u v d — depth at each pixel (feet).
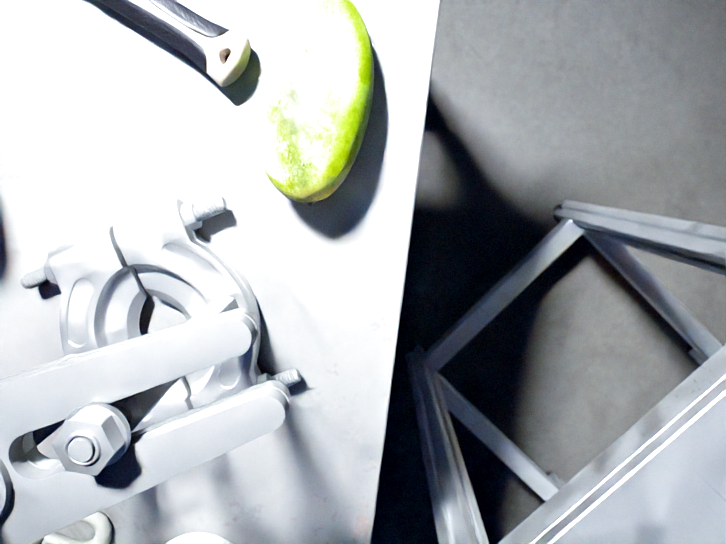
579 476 1.855
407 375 4.455
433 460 2.728
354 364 1.569
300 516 1.653
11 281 1.550
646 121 4.082
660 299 3.843
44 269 1.465
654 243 2.674
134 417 0.813
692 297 4.296
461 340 3.925
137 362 0.740
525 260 3.853
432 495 2.482
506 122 4.105
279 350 1.567
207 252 1.433
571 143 4.120
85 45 1.439
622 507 1.702
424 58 1.425
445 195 4.206
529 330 4.370
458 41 4.017
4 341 1.581
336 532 1.659
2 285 1.553
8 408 0.756
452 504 2.305
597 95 4.058
